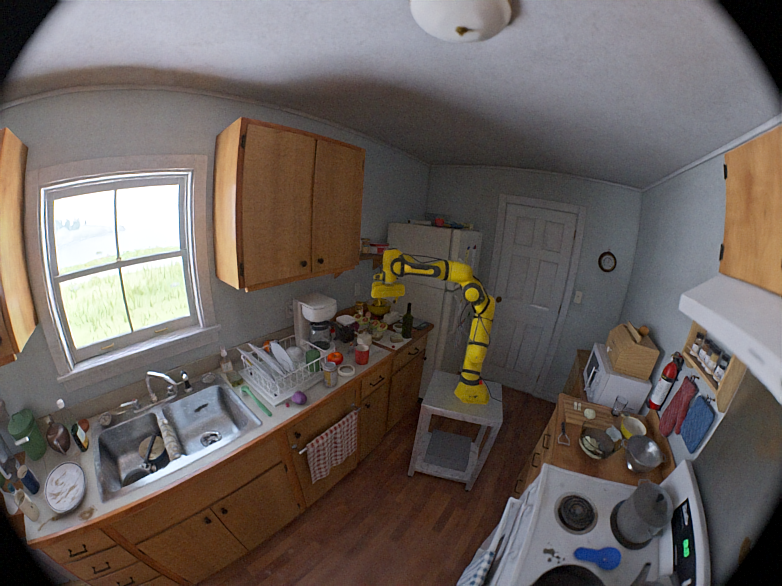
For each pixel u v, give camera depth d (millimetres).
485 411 1326
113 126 496
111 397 694
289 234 1125
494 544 599
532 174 2108
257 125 836
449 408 1355
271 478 943
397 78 887
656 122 544
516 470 1612
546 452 989
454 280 1300
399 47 647
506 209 2349
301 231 1178
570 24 321
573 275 2084
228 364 1206
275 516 988
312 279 1733
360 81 925
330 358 1395
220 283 1183
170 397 899
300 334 1508
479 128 1381
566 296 2162
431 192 2771
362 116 1383
